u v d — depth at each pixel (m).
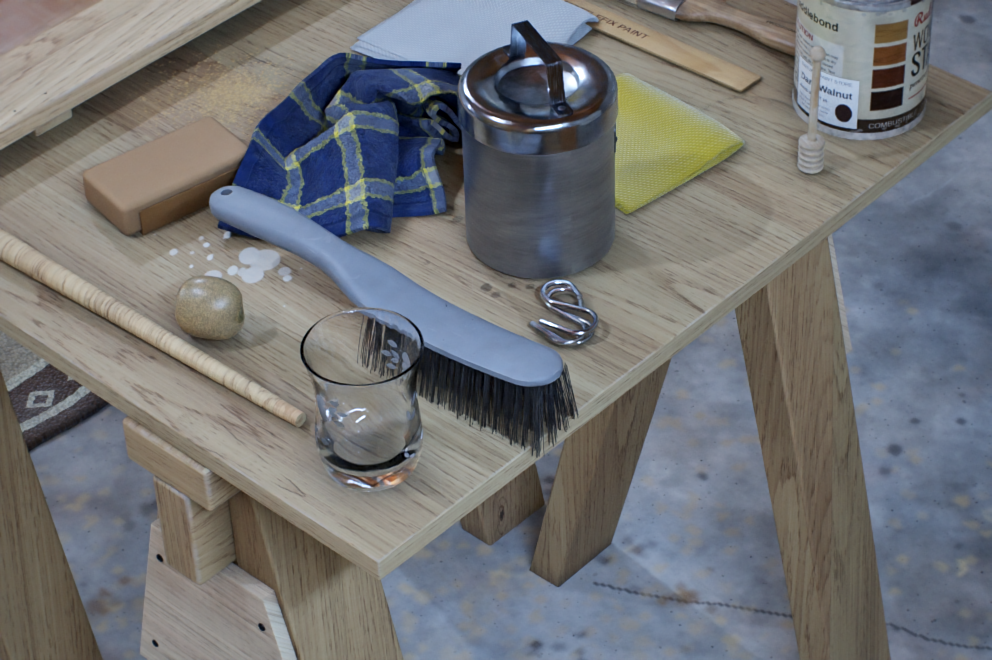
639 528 2.662
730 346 2.890
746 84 2.015
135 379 1.759
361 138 1.892
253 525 1.772
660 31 2.087
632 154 1.941
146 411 1.732
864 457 2.736
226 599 1.833
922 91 1.961
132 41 2.031
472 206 1.824
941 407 2.796
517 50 1.805
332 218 1.874
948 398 2.808
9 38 2.044
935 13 3.435
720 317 1.816
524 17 2.087
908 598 2.567
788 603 2.568
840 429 2.264
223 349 1.781
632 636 2.540
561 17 2.077
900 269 2.992
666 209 1.894
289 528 1.787
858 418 2.787
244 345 1.784
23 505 2.197
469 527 2.655
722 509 2.680
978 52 3.357
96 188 1.893
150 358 1.776
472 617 2.568
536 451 1.679
